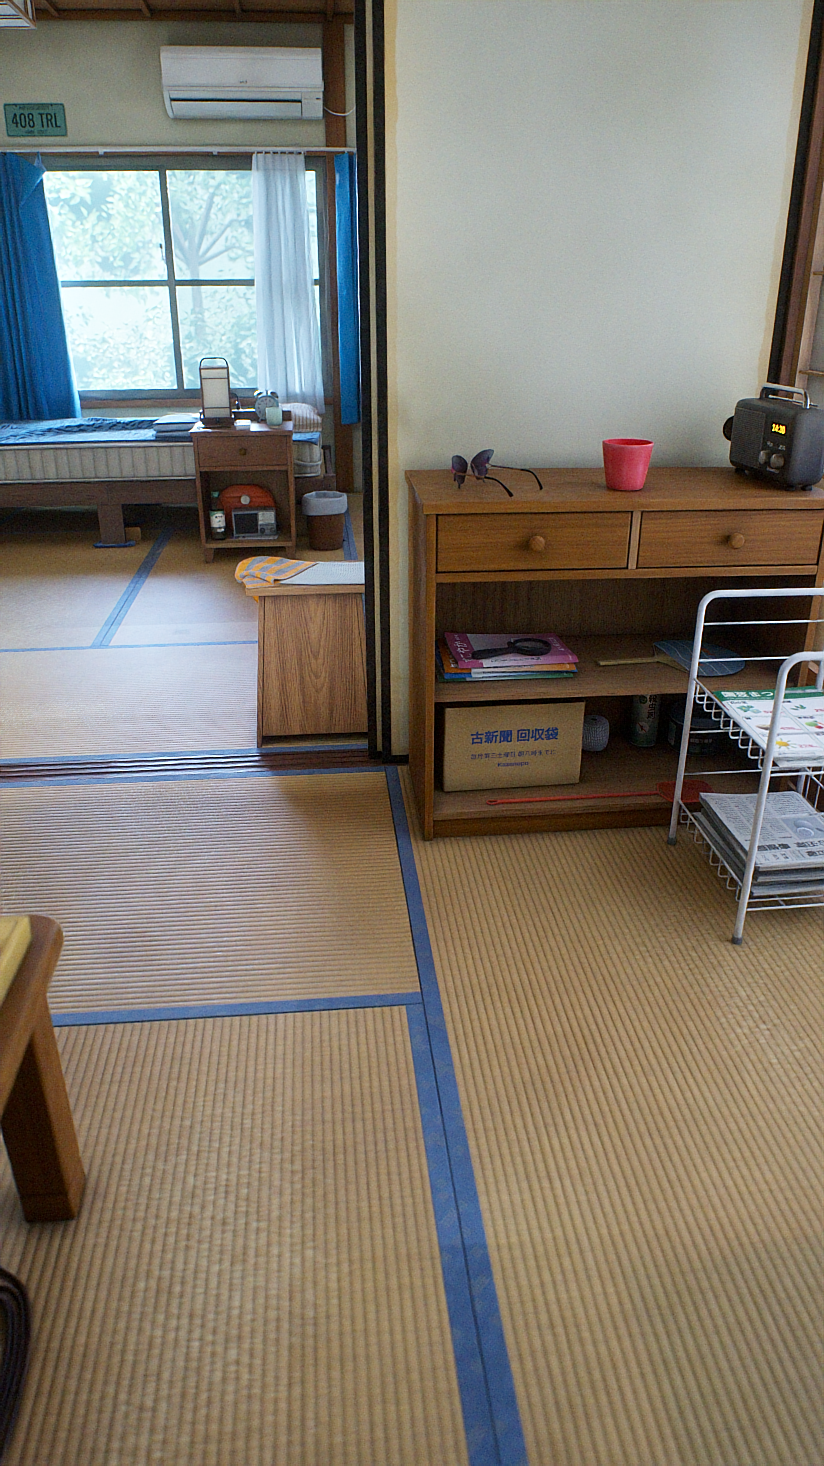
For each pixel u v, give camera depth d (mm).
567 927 1927
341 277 5529
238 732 2780
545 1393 1093
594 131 2026
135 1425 1056
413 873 2105
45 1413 1066
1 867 2118
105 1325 1165
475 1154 1412
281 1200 1337
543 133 2018
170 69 4911
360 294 2141
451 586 2383
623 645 2401
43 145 5202
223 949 1858
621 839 2240
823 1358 1127
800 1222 1301
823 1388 1094
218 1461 1023
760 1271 1234
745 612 2416
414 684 2320
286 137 5316
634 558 1999
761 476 2206
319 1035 1642
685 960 1830
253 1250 1264
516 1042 1628
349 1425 1060
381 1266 1244
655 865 2137
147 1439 1043
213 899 2012
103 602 3954
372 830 2275
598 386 2250
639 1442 1043
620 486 2020
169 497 4779
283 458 4355
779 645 2241
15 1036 1005
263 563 2677
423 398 2221
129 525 5285
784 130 2061
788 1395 1087
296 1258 1254
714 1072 1563
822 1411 1070
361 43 1939
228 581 4244
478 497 1945
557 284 2148
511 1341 1151
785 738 1834
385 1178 1372
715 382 2274
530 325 2178
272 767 2582
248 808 2370
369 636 2479
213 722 2845
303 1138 1438
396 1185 1361
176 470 4753
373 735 2597
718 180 2091
